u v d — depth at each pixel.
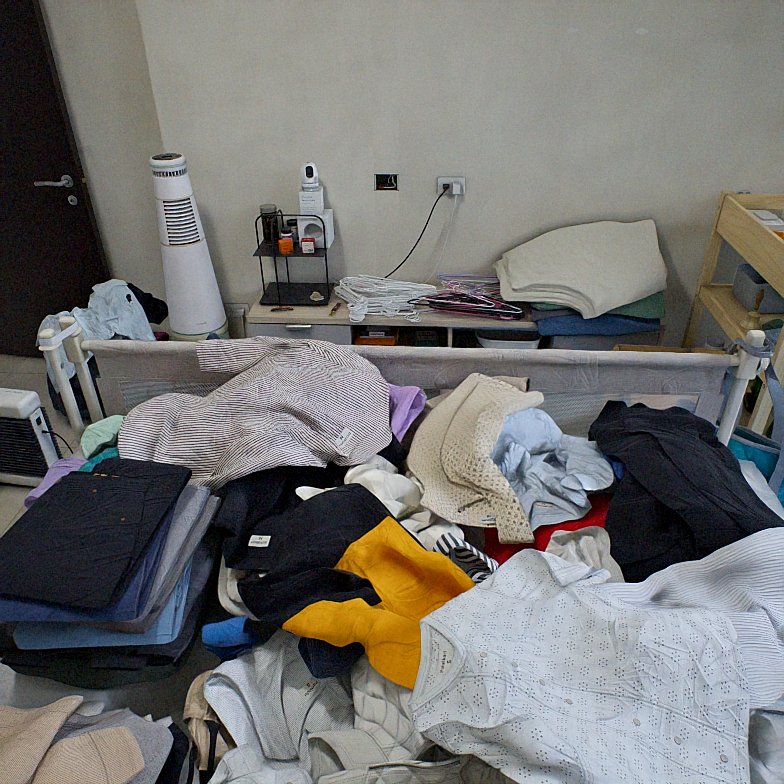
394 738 1.021
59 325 1.777
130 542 1.139
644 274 2.742
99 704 1.114
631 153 2.793
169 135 2.883
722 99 2.657
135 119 2.981
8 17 2.597
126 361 1.824
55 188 2.964
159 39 2.678
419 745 0.961
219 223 3.086
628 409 1.698
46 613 1.046
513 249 3.011
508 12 2.543
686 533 1.225
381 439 1.544
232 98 2.782
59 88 2.736
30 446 2.526
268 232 2.964
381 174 2.957
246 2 2.585
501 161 2.847
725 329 2.733
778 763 0.938
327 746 1.047
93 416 1.925
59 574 1.078
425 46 2.626
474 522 1.383
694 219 2.925
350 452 1.500
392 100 2.743
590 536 1.266
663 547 1.202
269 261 3.173
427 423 1.616
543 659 0.997
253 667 1.154
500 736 0.783
